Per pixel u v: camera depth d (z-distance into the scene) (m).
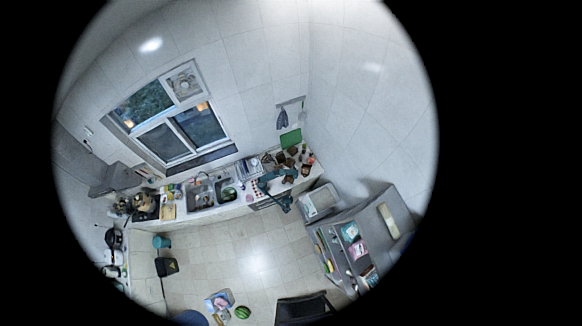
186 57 0.728
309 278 1.119
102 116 0.749
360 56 0.477
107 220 1.363
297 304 0.805
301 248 1.460
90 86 0.545
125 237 1.275
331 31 0.570
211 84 0.925
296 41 0.810
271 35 0.752
